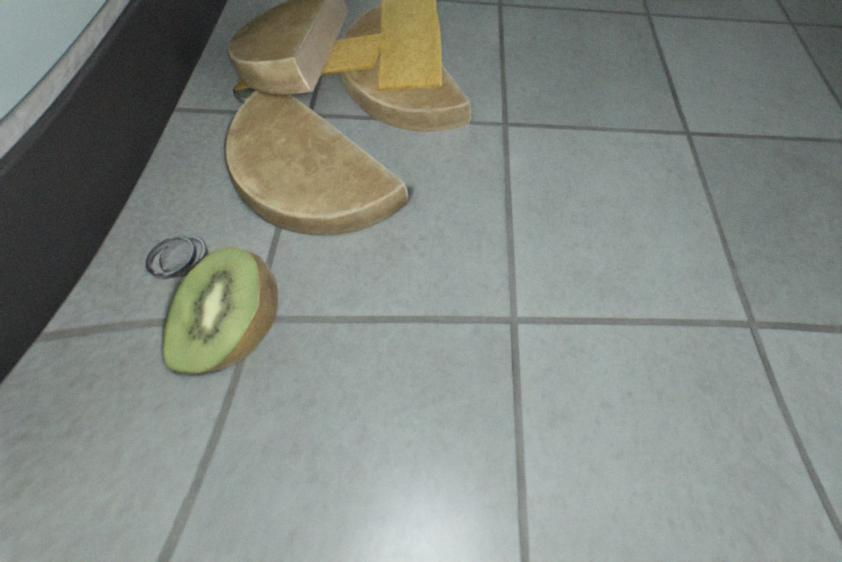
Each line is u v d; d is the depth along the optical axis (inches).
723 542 11.03
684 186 16.24
